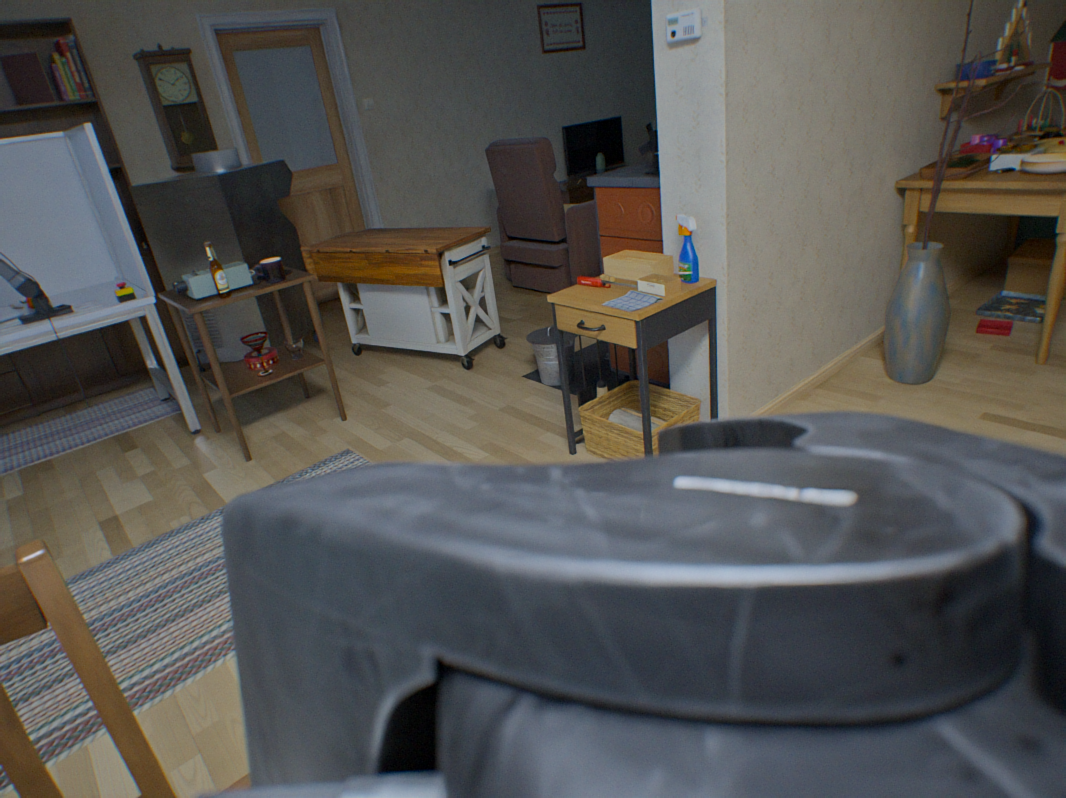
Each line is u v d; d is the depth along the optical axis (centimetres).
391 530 6.2
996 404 255.6
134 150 419.0
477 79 564.4
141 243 430.1
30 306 310.1
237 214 355.0
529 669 5.2
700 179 222.2
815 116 240.5
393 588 6.1
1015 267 350.2
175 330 416.4
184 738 163.0
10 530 267.2
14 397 371.5
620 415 259.5
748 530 5.4
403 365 380.0
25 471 316.6
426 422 307.7
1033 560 5.7
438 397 332.0
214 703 171.8
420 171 550.4
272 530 7.5
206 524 251.1
